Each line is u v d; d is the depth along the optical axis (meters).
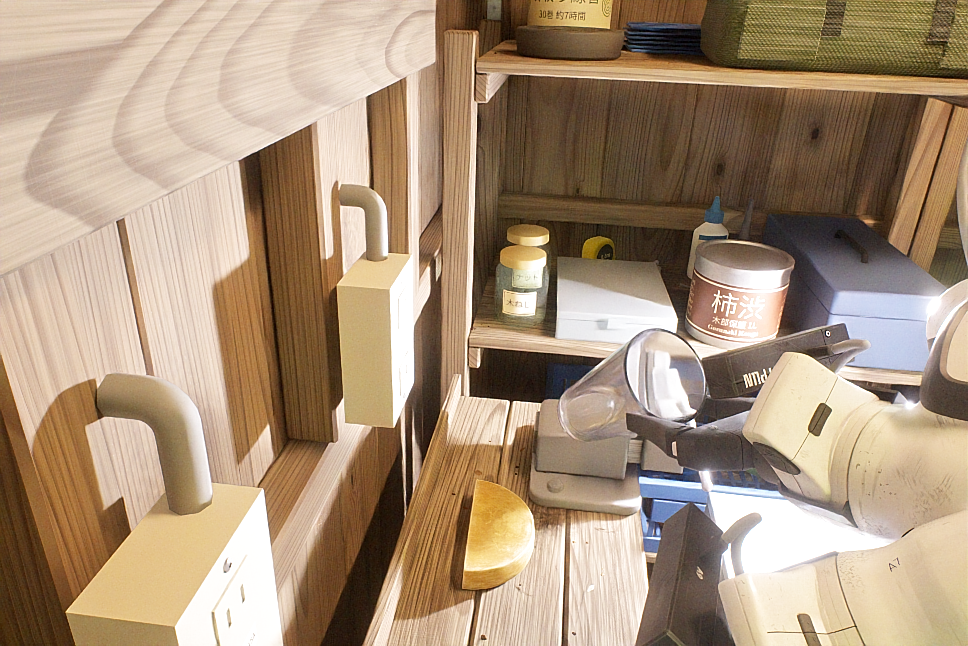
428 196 1.139
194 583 0.257
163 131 0.273
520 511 0.761
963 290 0.698
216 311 0.458
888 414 0.430
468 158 0.909
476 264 1.330
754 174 1.291
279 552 0.495
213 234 0.445
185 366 0.425
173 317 0.407
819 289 0.990
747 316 0.983
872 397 0.450
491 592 0.695
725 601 0.349
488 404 1.007
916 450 0.399
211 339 0.454
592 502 0.801
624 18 1.208
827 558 0.388
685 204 1.318
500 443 0.924
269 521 0.510
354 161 0.728
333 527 0.765
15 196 0.202
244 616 0.296
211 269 0.446
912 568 0.344
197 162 0.300
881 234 1.243
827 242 1.114
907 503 0.395
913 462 0.397
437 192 1.217
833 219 1.231
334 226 0.539
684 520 0.439
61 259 0.246
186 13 0.282
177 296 0.409
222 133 0.319
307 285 0.534
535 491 0.814
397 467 1.075
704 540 0.431
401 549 0.695
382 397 0.550
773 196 1.304
